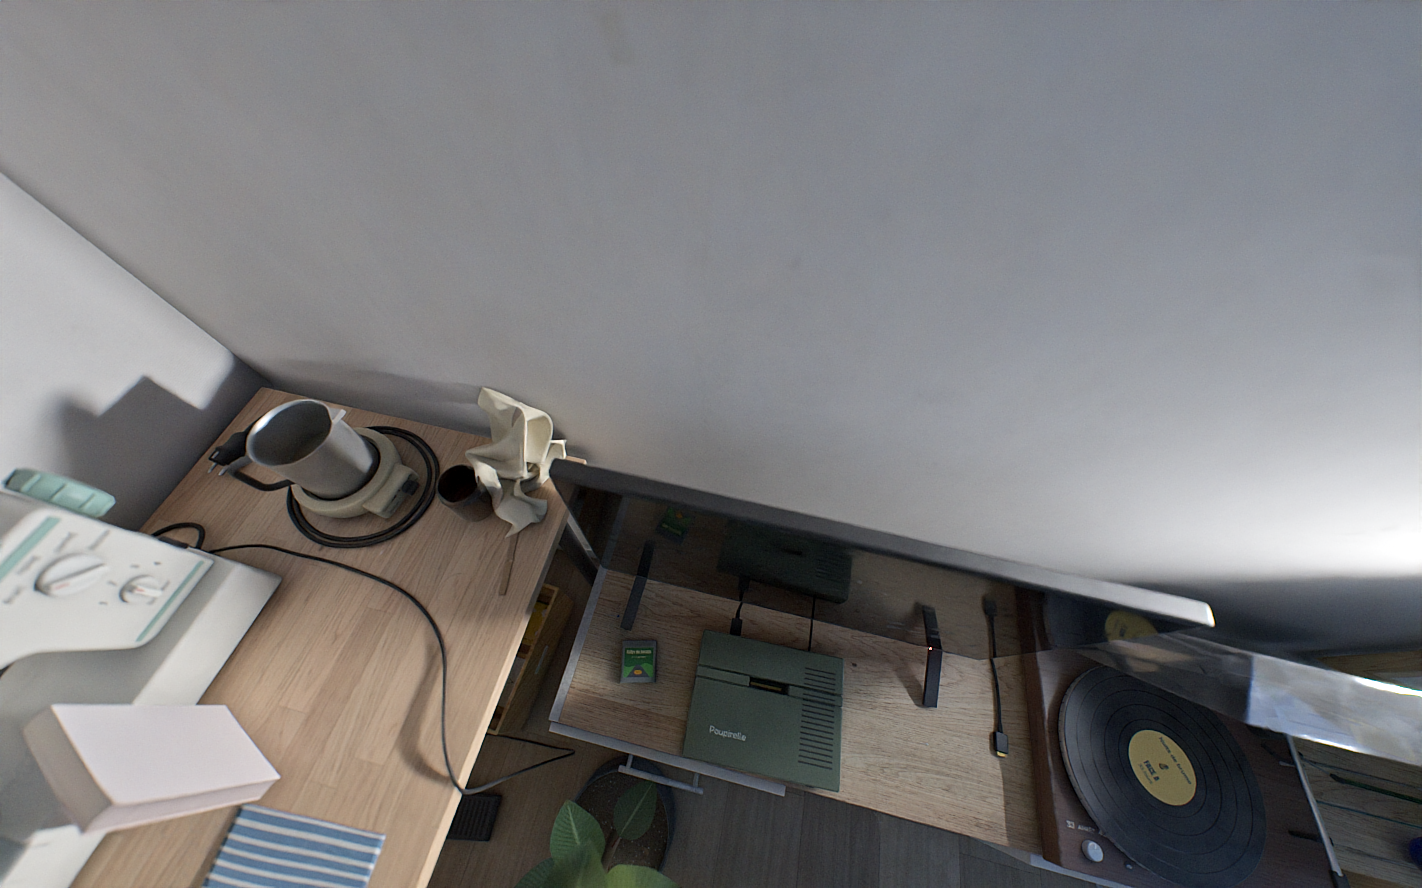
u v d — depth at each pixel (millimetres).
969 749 818
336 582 673
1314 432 413
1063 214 307
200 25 330
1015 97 261
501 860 1091
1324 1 207
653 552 707
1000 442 525
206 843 530
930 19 241
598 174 358
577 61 295
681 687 852
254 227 501
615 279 446
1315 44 219
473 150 364
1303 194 269
